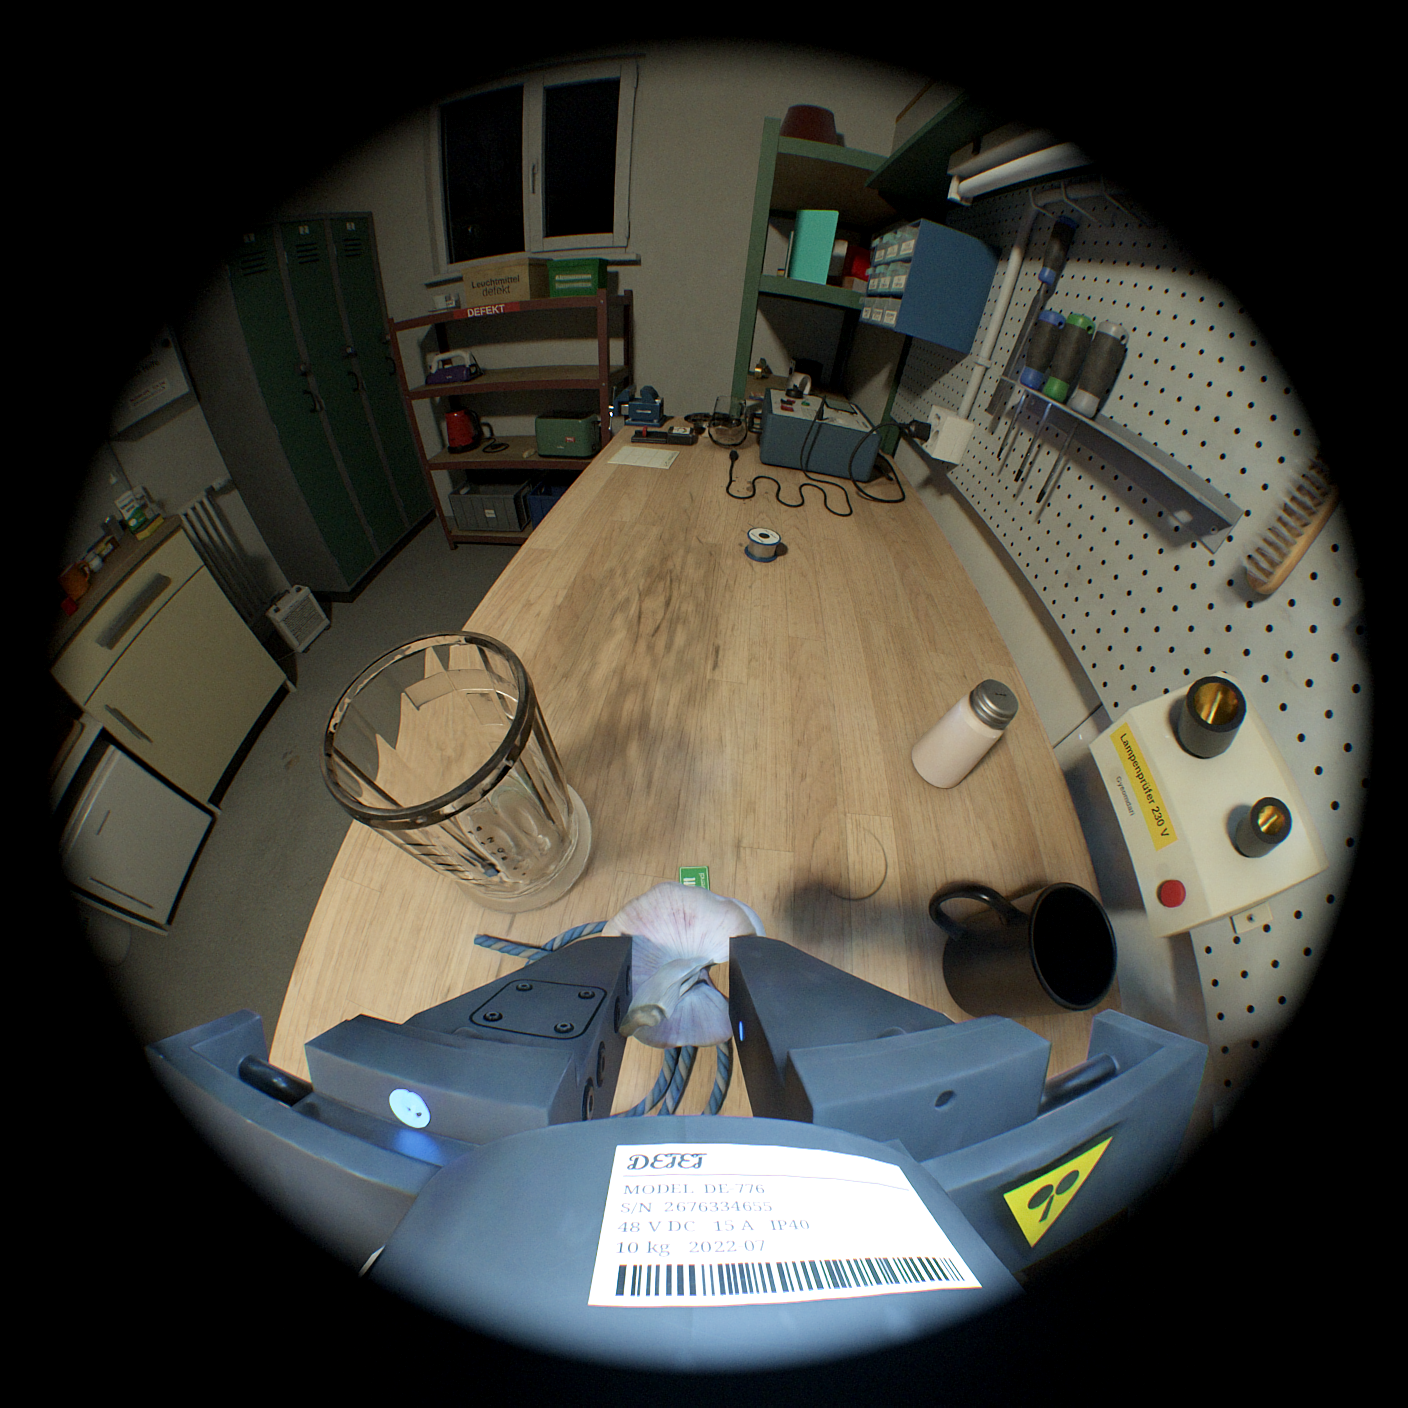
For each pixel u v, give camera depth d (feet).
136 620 2.048
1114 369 0.780
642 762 1.153
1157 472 0.756
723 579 1.716
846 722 1.302
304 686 4.623
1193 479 0.637
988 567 1.917
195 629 2.817
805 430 2.371
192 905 2.582
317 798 3.715
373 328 4.191
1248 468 0.466
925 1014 0.201
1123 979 0.815
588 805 1.058
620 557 1.761
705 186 3.238
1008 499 1.531
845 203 2.642
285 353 2.979
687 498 2.175
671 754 1.177
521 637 1.414
